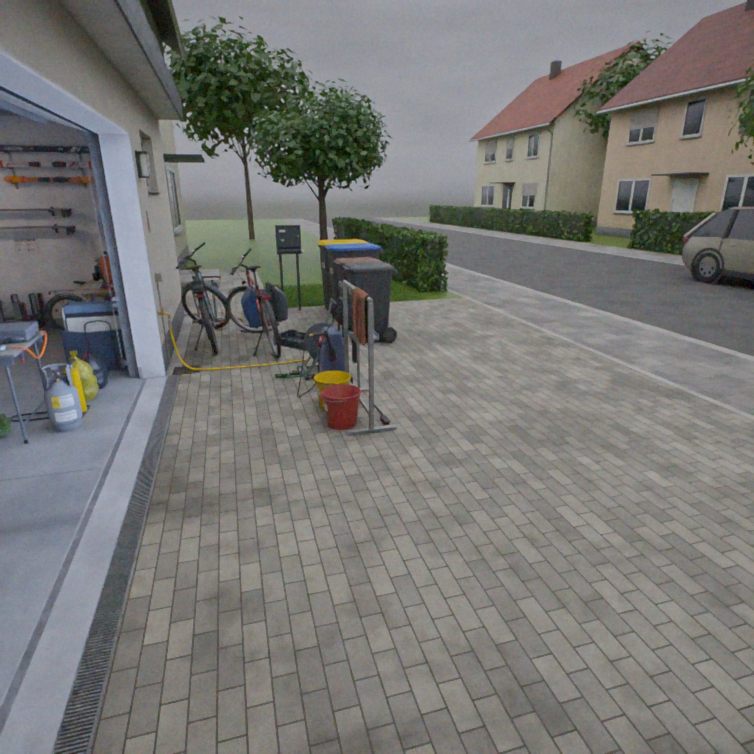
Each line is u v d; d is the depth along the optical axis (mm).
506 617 2264
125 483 3323
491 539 2776
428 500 3131
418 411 4417
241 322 6869
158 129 6929
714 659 2057
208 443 3856
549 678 1978
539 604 2335
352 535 2811
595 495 3179
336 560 2619
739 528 2863
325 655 2079
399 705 1875
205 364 5655
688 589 2422
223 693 1921
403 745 1739
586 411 4409
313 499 3144
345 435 3979
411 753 1714
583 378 5200
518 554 2660
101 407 4514
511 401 4626
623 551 2680
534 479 3359
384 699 1897
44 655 2082
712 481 3331
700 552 2672
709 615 2272
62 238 6965
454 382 5097
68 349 5272
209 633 2184
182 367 5545
